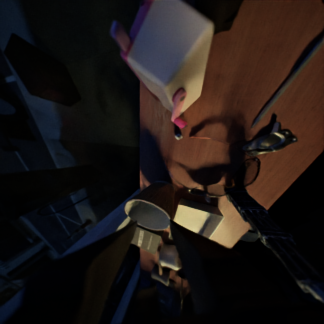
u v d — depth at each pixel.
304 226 1.085
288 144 0.139
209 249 0.054
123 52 0.085
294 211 1.084
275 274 1.554
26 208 1.075
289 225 1.165
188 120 0.174
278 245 0.094
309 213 1.043
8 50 1.008
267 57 0.117
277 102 0.129
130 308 0.728
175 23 0.068
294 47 0.108
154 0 0.067
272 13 0.104
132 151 1.503
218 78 0.139
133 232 0.100
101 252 0.054
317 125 0.126
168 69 0.080
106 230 0.270
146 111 0.192
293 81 0.118
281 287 1.627
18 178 1.071
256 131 0.149
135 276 0.812
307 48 0.106
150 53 0.079
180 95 0.101
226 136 0.164
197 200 0.240
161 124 0.193
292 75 0.114
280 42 0.110
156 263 0.484
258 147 0.147
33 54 1.016
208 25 0.063
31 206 1.111
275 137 0.135
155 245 0.262
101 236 0.252
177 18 0.067
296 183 0.973
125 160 1.632
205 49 0.076
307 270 0.075
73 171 1.589
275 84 0.124
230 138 0.164
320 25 0.098
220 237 0.265
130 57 0.085
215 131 0.167
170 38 0.072
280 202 1.094
